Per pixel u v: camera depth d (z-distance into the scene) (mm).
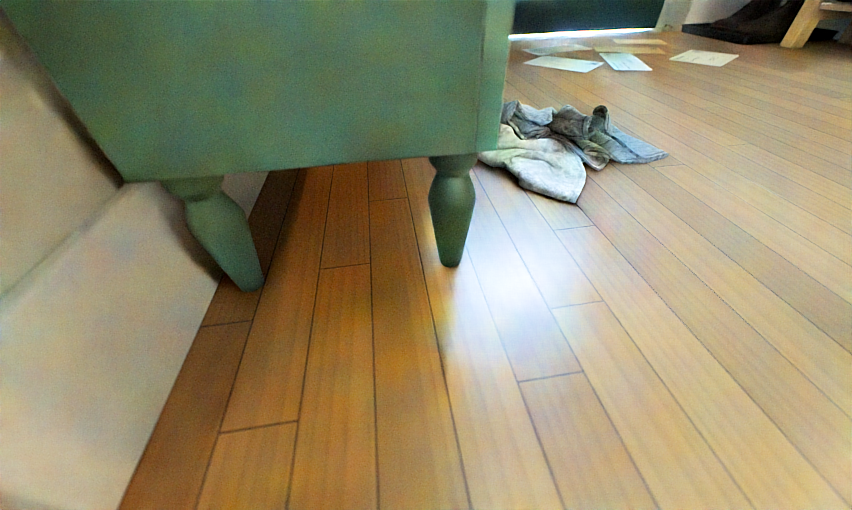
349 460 225
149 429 237
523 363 277
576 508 203
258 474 220
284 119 224
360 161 252
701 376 265
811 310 311
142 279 247
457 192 295
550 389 259
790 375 264
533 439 232
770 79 891
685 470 216
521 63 1093
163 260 272
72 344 190
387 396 258
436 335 299
